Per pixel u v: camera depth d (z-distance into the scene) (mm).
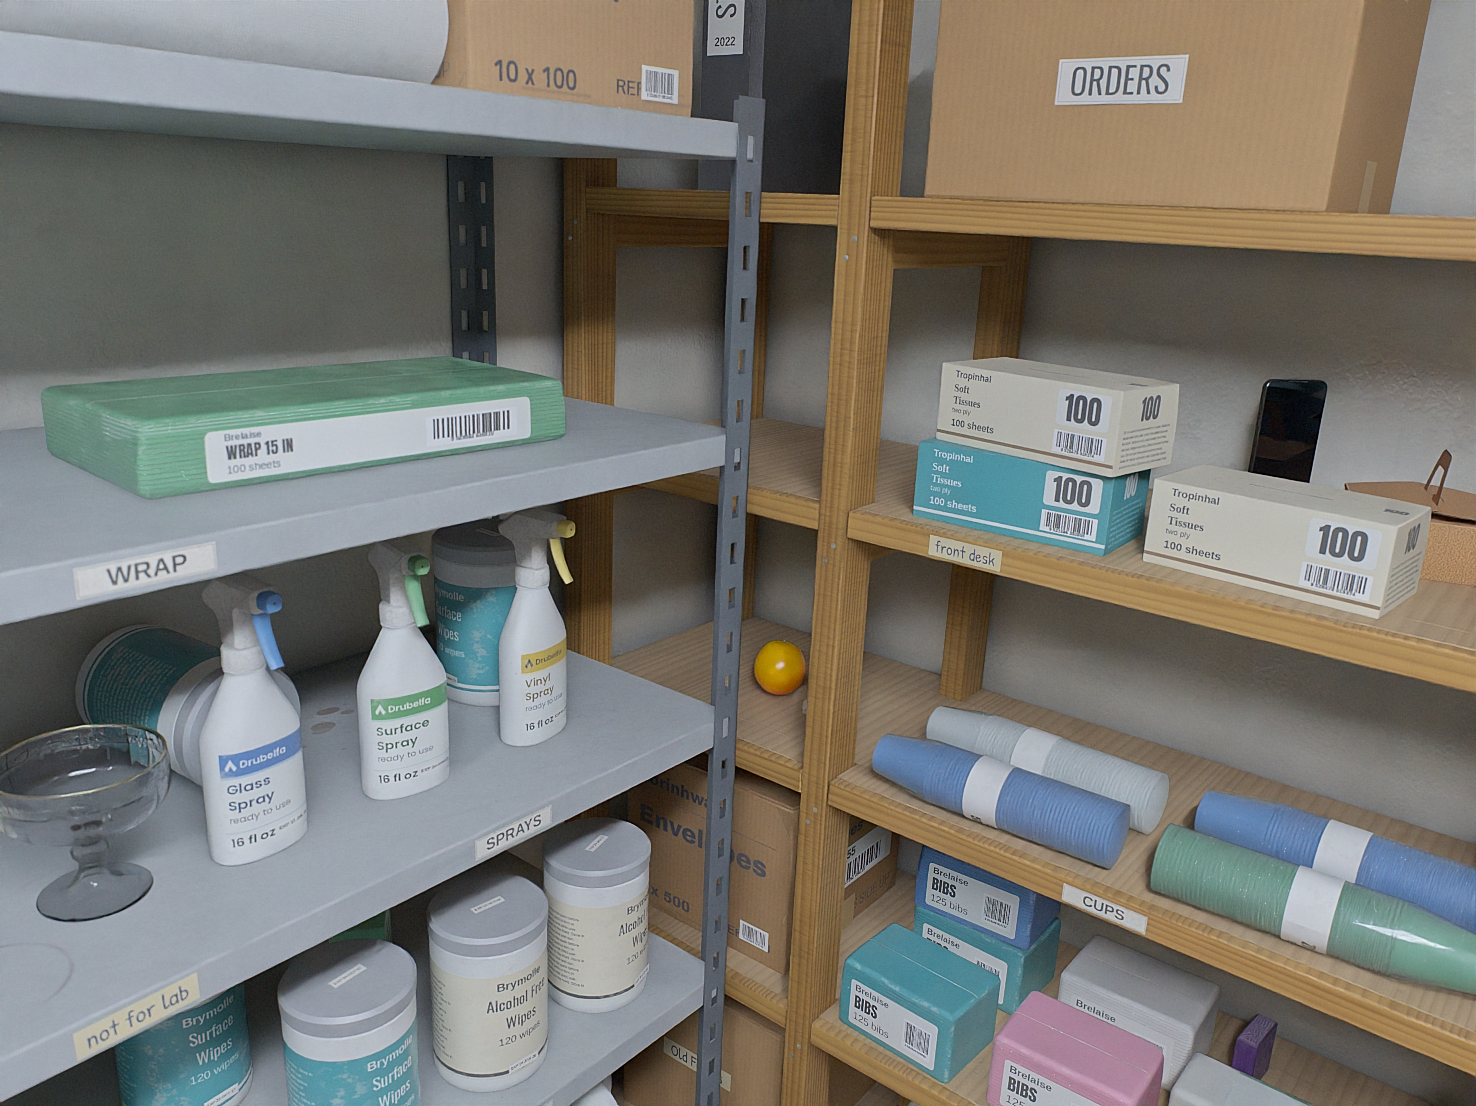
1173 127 1049
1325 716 1407
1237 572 1099
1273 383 1279
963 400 1253
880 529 1285
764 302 1800
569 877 1263
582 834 1332
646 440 1140
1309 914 1091
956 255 1379
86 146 1071
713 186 1425
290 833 994
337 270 1293
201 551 776
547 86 1004
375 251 1325
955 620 1636
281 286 1246
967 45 1149
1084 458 1154
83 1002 800
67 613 1147
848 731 1420
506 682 1178
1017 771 1296
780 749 1483
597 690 1342
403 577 1044
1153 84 1051
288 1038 1045
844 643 1367
